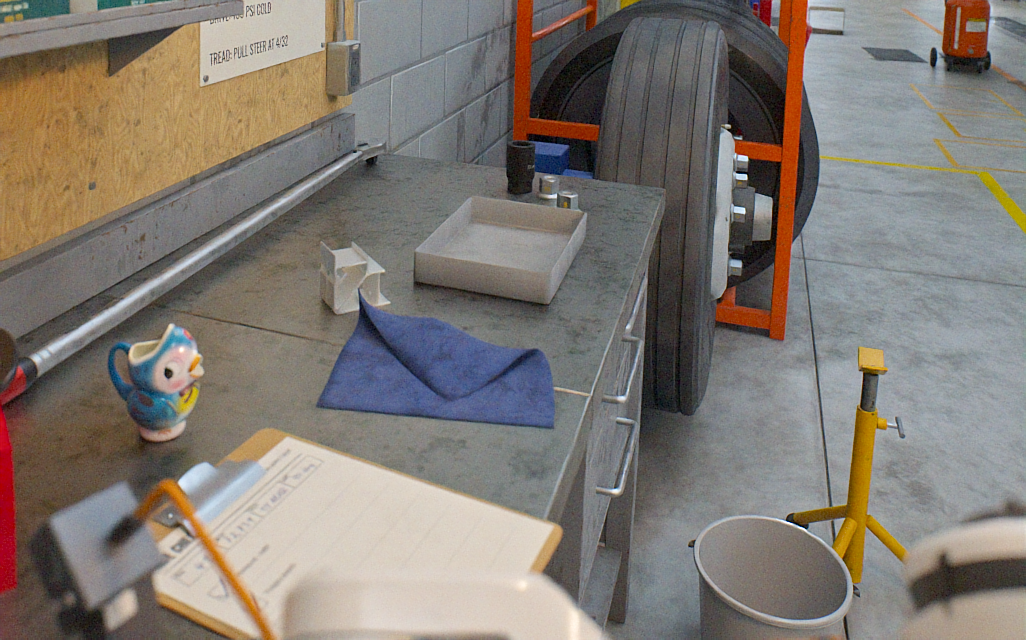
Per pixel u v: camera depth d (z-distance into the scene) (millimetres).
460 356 1005
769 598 1730
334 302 1147
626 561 1750
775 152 2976
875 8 14883
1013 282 3527
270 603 655
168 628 634
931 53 8927
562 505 834
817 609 1660
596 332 1122
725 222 2183
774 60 3056
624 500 1741
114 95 1210
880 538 1827
